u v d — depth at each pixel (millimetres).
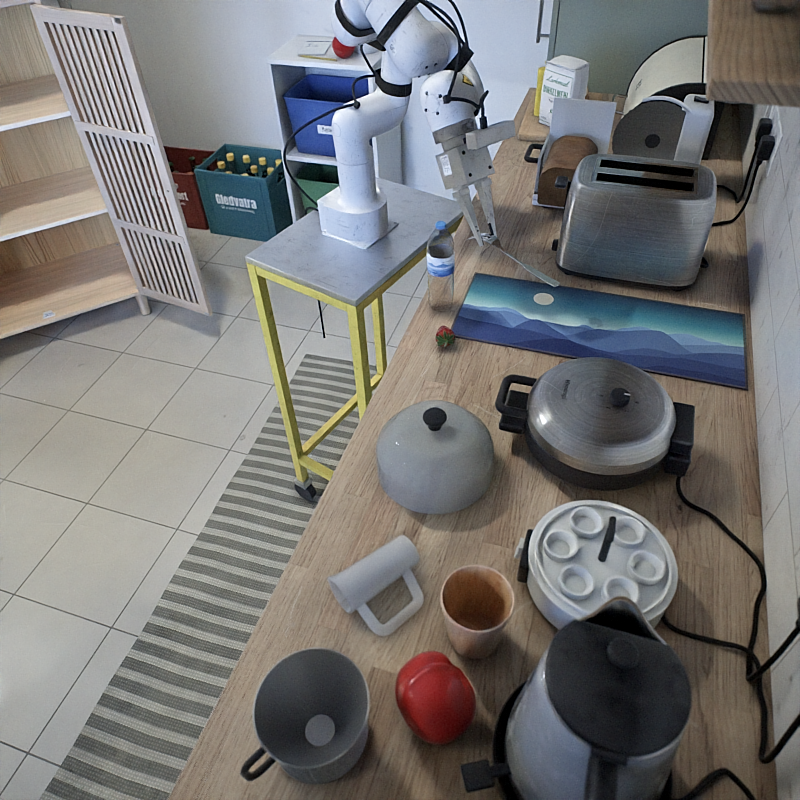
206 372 2529
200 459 2222
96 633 1797
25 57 2407
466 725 684
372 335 2648
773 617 791
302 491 2059
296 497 2090
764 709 729
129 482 2164
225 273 2999
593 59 1949
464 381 1125
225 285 2932
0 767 1568
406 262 1447
